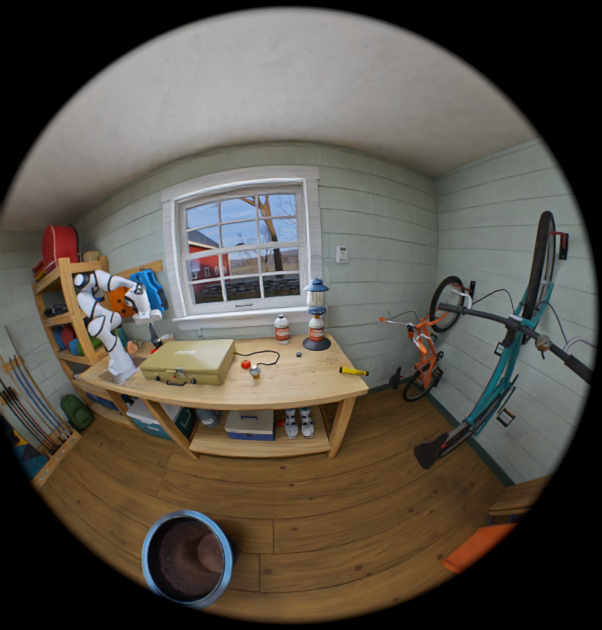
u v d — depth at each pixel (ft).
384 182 2.773
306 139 2.268
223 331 3.740
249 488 2.214
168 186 2.401
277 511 1.718
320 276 3.443
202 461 2.710
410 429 3.149
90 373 1.760
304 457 3.049
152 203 2.460
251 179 2.584
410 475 1.912
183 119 1.108
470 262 2.392
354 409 4.424
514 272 1.221
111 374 1.879
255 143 2.295
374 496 1.747
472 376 2.382
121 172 1.571
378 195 2.904
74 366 2.542
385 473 2.199
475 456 1.413
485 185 1.220
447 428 2.632
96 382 1.597
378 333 4.153
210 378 2.065
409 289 3.793
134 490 1.267
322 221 3.094
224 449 2.731
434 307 2.766
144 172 2.025
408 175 2.662
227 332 3.757
